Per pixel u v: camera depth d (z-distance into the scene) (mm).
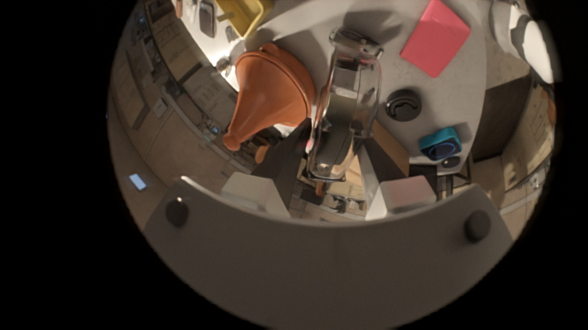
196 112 1712
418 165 507
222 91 1861
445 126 299
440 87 230
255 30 275
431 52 179
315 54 290
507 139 681
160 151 851
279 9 219
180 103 1414
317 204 2858
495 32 90
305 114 368
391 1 153
